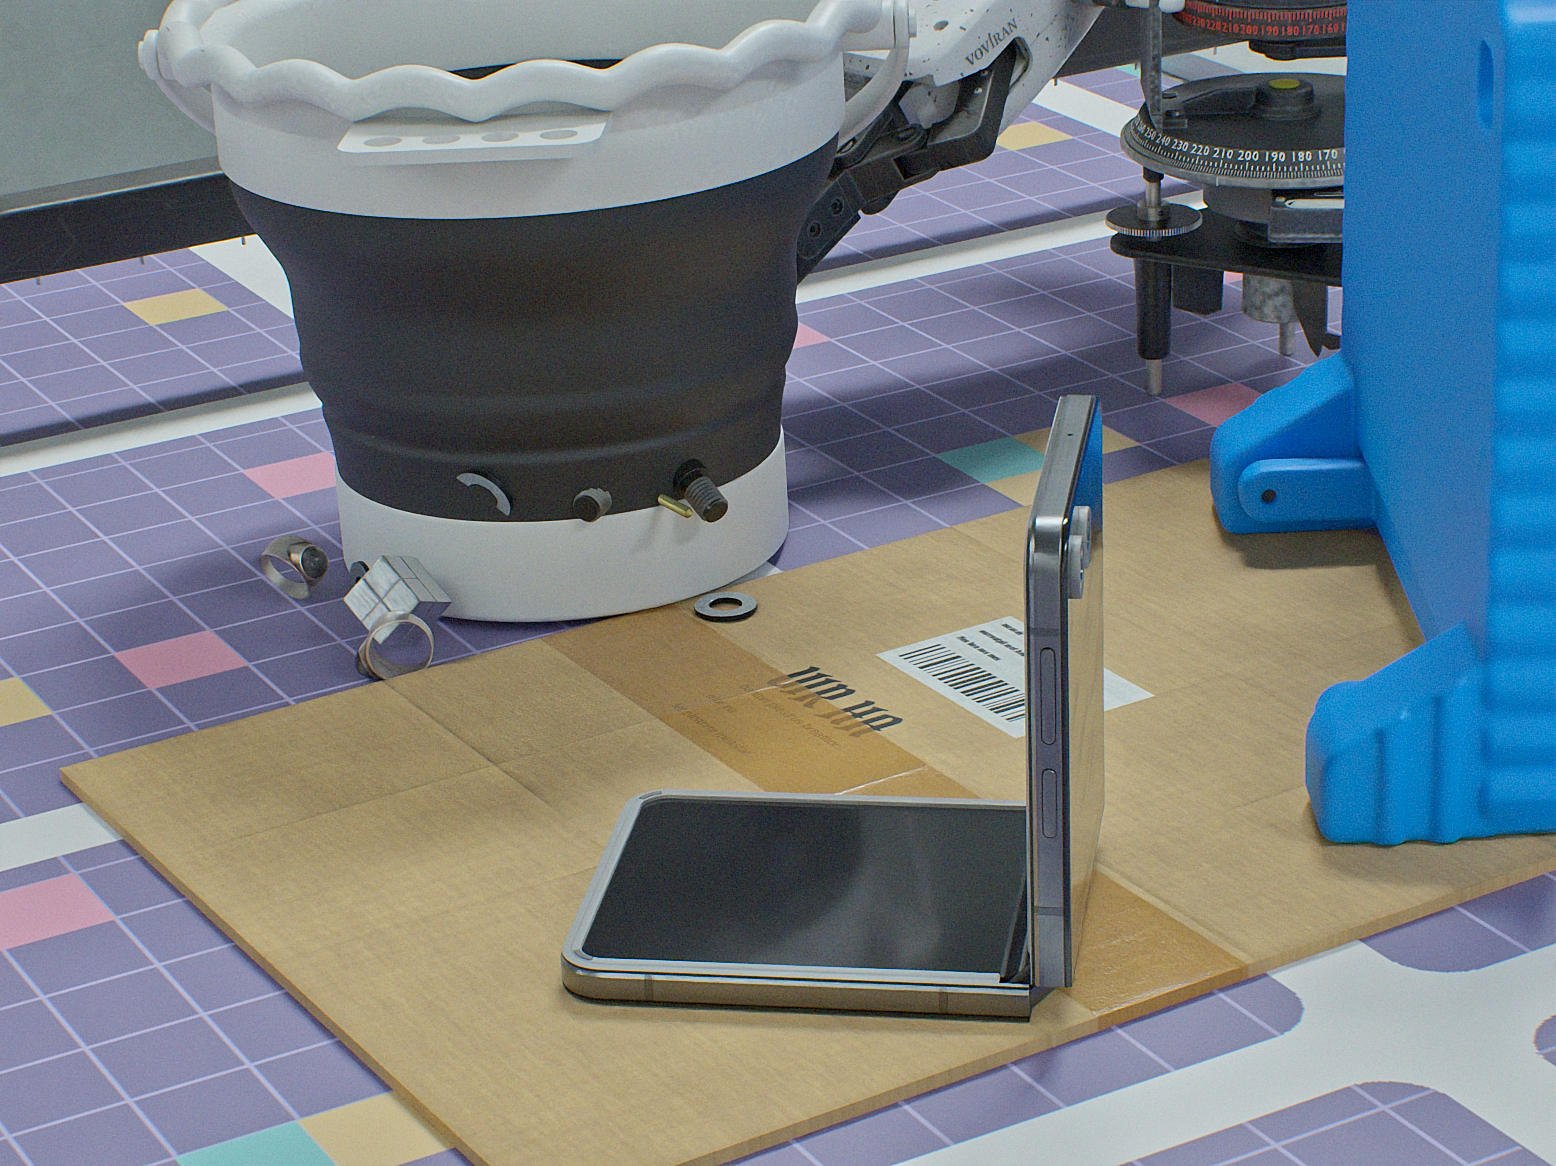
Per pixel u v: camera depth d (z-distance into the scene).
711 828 1.062
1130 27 1.597
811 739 1.136
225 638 1.233
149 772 1.133
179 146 3.859
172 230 1.415
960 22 1.327
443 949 1.024
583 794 1.108
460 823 1.094
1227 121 1.350
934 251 1.573
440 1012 0.993
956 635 1.203
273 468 1.372
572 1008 0.992
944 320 1.493
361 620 1.207
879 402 1.411
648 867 1.042
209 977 1.024
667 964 0.988
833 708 1.156
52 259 1.395
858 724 1.145
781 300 1.231
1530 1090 0.944
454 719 1.159
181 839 1.091
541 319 1.178
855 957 0.991
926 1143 0.932
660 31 1.317
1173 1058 0.965
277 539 1.254
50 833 1.107
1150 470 1.338
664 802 1.078
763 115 1.172
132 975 1.026
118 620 1.250
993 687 1.166
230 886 1.063
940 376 1.434
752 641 1.204
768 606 1.229
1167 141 1.336
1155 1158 0.922
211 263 1.595
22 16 3.735
